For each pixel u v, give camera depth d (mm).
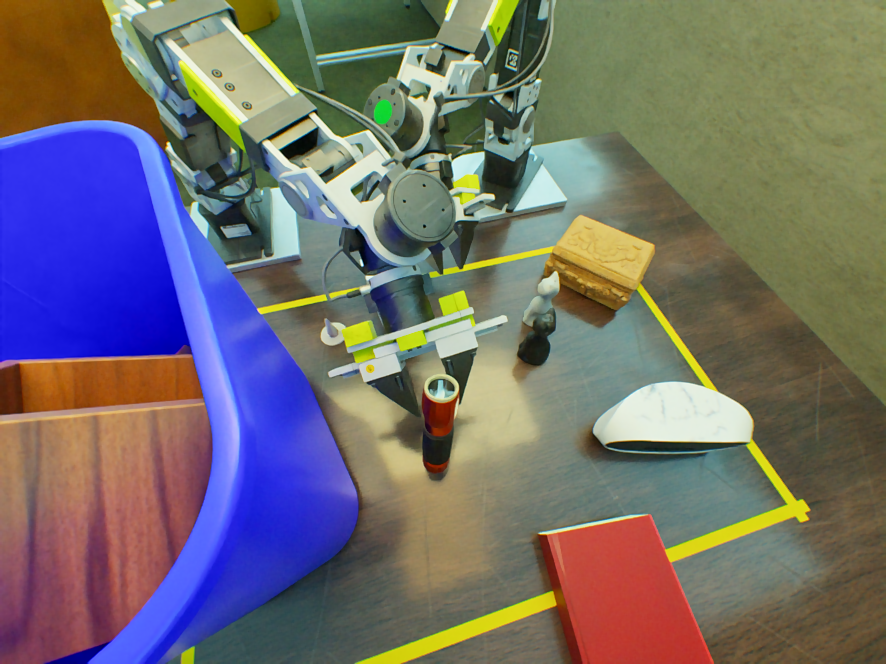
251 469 132
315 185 284
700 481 467
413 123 414
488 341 582
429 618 396
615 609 363
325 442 393
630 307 615
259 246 666
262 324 368
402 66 432
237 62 314
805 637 384
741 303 617
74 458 160
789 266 1006
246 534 151
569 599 368
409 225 265
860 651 377
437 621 394
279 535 189
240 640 387
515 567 420
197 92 308
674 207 750
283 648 383
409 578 415
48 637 163
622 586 373
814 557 422
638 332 589
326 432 444
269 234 682
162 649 105
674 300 622
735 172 1082
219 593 149
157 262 342
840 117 827
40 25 1332
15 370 240
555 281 518
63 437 157
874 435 496
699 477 470
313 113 332
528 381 544
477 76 442
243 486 125
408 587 411
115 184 278
